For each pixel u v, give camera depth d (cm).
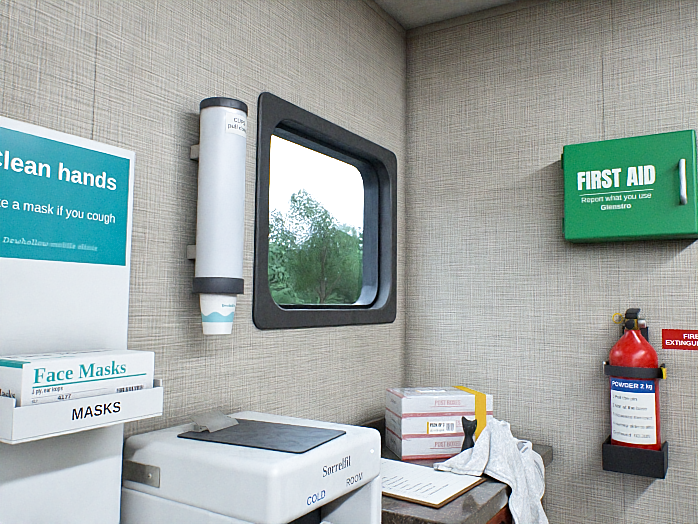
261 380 127.1
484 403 148.9
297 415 137.5
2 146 76.8
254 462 82.1
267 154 129.9
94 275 87.6
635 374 139.2
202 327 113.0
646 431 138.5
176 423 106.9
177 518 87.9
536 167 168.2
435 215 183.7
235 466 82.9
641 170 143.6
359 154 169.0
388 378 176.0
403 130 190.1
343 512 104.5
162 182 105.9
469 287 176.1
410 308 185.9
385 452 150.8
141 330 101.0
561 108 165.7
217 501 84.0
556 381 161.0
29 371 68.1
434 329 181.1
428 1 175.6
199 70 114.6
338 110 157.1
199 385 111.9
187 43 112.1
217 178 105.2
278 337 132.5
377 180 180.5
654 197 141.8
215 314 104.5
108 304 89.4
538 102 169.3
